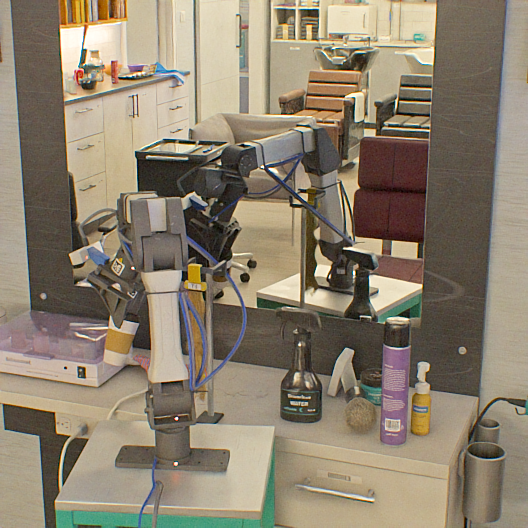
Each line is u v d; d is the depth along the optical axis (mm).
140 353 2435
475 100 2033
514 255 2118
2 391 2225
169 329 1810
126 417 2128
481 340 2163
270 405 2155
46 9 2311
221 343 2386
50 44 2331
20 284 2575
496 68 2003
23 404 2214
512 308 2150
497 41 1989
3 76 2430
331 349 2291
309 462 2012
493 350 2189
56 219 2453
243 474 1810
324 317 2276
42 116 2389
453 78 2037
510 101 2038
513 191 2084
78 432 2303
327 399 2184
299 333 2033
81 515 1726
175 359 1815
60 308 2518
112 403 2163
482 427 2092
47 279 2508
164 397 1811
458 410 2133
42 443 2652
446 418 2096
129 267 2085
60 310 2520
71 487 1764
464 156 2071
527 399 2042
